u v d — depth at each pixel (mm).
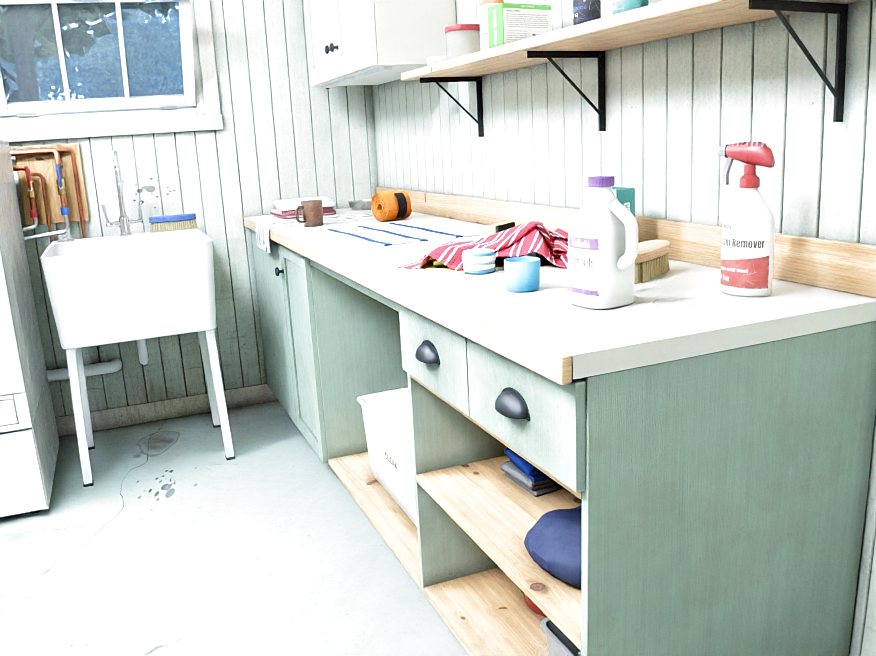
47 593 2180
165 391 3572
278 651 1888
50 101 3143
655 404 1153
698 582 1267
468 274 1747
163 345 3527
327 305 2658
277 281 3110
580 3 1736
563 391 1128
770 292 1369
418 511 1894
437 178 3079
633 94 1876
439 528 1926
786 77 1446
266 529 2509
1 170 2703
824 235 1416
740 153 1347
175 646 1922
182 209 3441
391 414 2636
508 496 1730
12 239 2758
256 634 1959
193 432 3414
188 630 1986
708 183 1681
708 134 1659
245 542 2431
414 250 2170
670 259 1808
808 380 1272
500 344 1238
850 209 1355
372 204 3012
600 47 1868
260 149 3519
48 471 2820
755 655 1364
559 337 1171
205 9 3292
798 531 1339
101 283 2749
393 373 2804
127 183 3331
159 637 1961
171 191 3408
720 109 1618
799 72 1413
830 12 1283
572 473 1136
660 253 1597
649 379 1139
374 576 2204
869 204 1317
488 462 1918
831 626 1435
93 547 2436
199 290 2891
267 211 3587
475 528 1596
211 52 3338
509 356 1214
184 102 3344
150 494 2807
